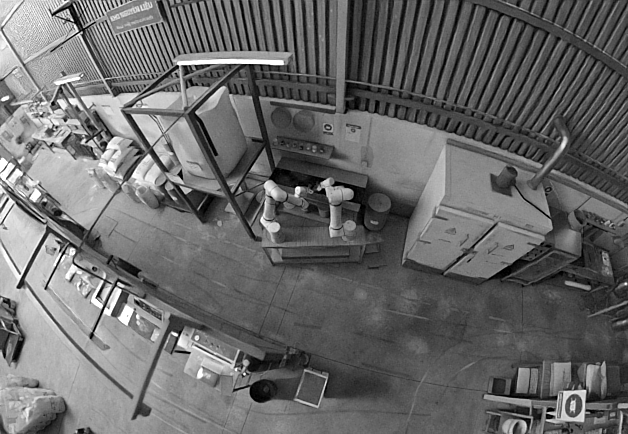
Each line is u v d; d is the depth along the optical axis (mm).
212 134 2694
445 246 3088
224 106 2749
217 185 3250
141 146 4873
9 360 2248
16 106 5047
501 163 2692
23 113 5467
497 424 2374
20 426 1452
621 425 1486
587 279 2941
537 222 2242
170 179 3227
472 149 2755
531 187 2485
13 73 3514
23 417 1543
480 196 2412
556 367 2203
